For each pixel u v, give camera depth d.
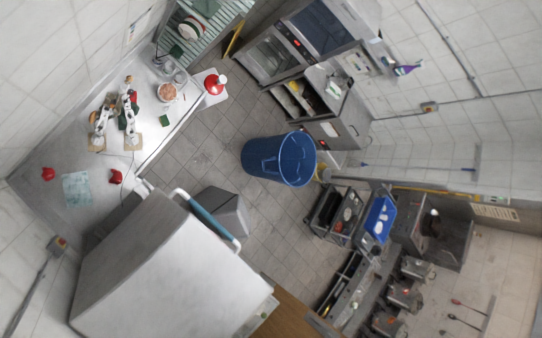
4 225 0.987
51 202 1.606
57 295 0.807
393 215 1.347
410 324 1.065
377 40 1.118
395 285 1.375
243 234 1.577
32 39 0.570
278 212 2.347
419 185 1.065
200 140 2.544
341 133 1.758
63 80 0.991
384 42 1.148
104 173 1.644
